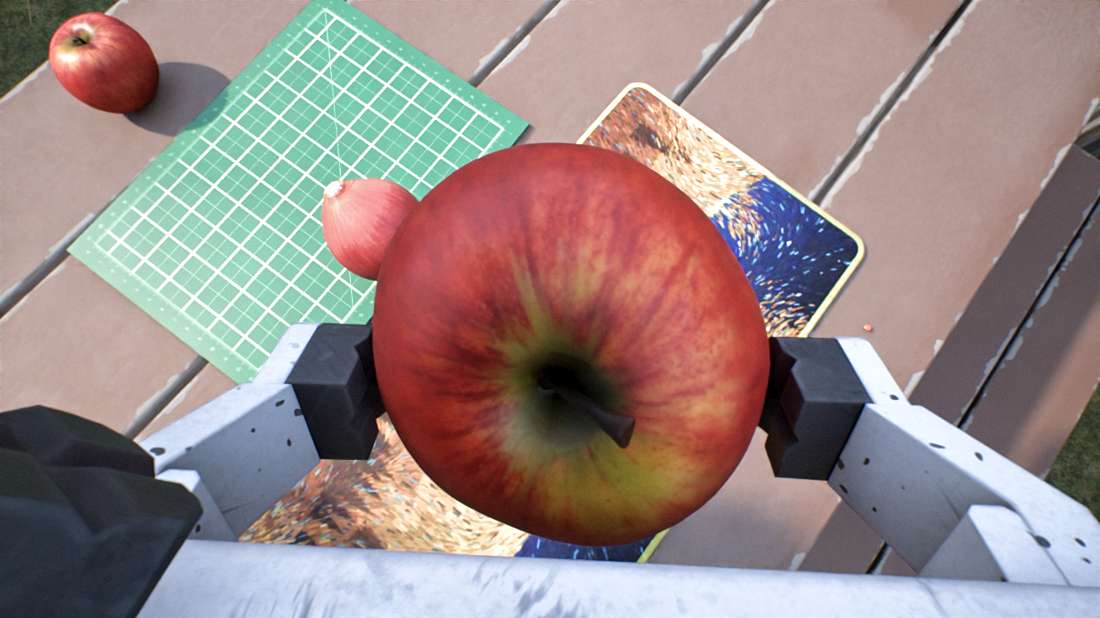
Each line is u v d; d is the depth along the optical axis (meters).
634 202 0.075
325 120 0.460
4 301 0.425
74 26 0.411
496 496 0.082
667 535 0.402
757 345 0.079
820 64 0.494
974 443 0.072
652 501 0.076
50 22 1.320
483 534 0.393
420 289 0.075
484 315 0.072
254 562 0.052
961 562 0.064
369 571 0.051
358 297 0.427
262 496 0.086
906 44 0.501
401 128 0.460
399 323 0.077
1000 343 0.756
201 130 0.454
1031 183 0.474
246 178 0.446
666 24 0.497
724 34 0.497
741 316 0.078
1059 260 0.800
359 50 0.475
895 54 0.498
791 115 0.481
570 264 0.070
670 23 0.498
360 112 0.462
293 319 0.422
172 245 0.432
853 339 0.090
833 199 0.465
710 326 0.073
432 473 0.086
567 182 0.075
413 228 0.080
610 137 0.465
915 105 0.487
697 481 0.076
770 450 0.092
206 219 0.437
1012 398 0.741
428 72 0.473
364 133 0.458
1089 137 1.099
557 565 0.052
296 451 0.089
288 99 0.463
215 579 0.051
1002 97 0.492
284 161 0.450
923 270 0.453
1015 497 0.065
